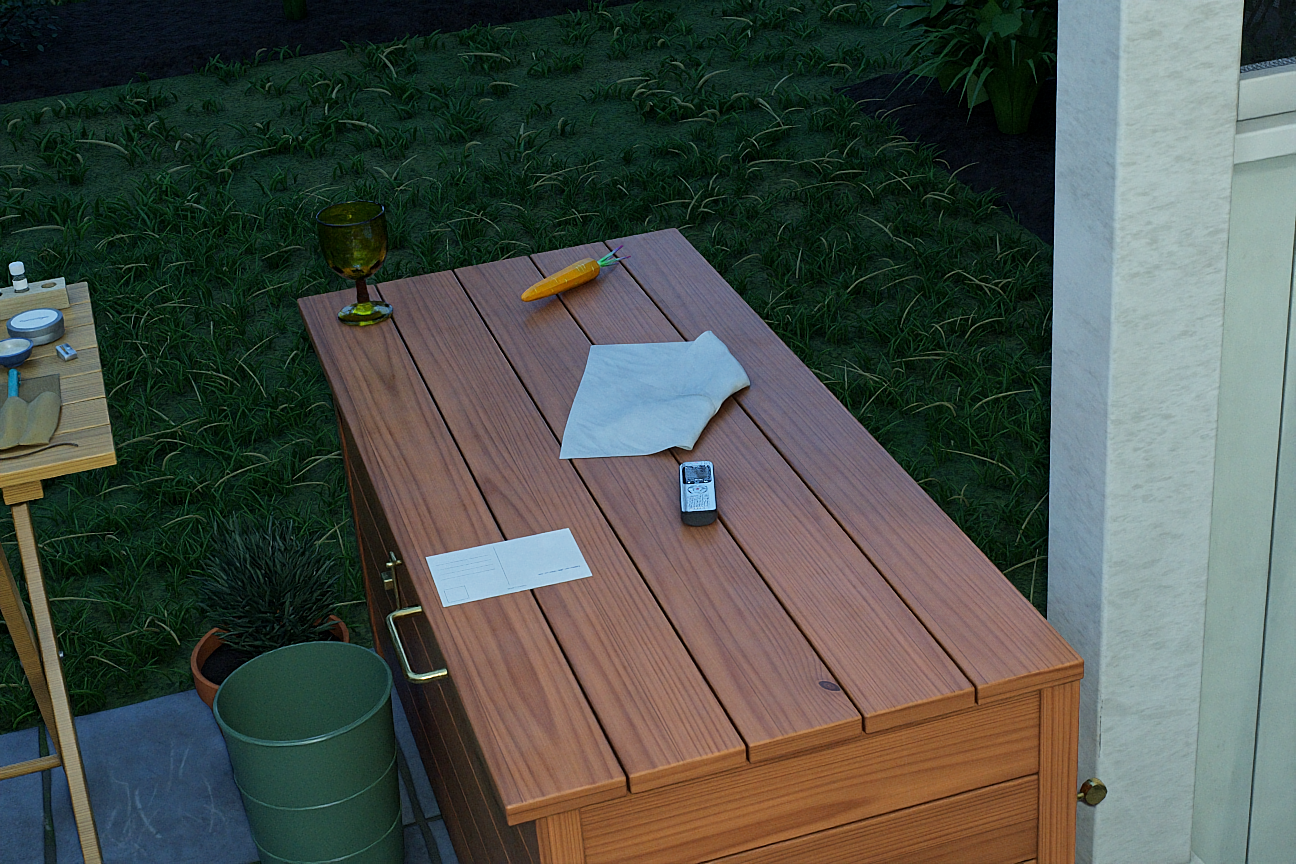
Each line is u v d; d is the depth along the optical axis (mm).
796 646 1852
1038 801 1869
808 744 1741
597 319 2552
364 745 2360
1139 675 2017
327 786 2352
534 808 1680
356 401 2391
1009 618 1866
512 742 1751
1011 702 1808
